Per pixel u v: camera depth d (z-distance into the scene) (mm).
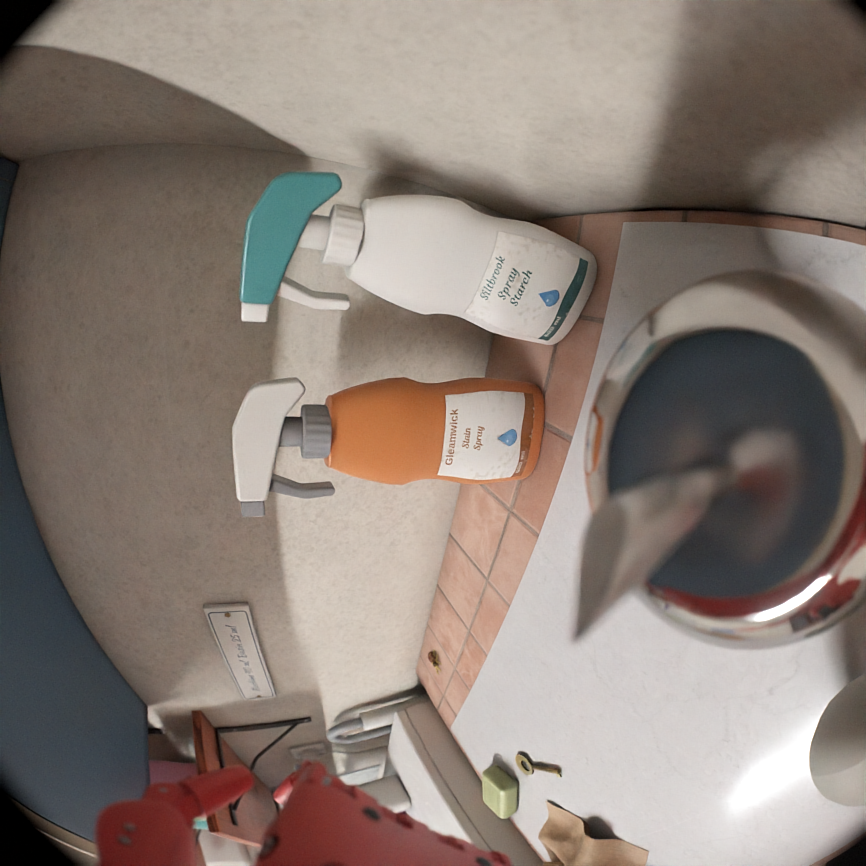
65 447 185
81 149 106
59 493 187
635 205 210
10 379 133
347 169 239
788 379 58
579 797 206
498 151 186
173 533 269
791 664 103
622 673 208
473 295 220
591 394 258
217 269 221
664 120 101
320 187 145
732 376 73
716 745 123
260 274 163
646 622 200
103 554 228
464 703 405
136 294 190
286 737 479
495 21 69
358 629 446
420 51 92
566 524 276
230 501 294
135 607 260
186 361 233
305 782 57
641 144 129
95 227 147
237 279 233
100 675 206
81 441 194
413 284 199
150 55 54
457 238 187
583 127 132
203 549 292
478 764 365
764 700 109
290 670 413
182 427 248
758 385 66
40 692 87
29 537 154
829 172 65
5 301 110
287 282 180
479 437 266
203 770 251
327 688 469
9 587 104
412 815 454
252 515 204
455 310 229
